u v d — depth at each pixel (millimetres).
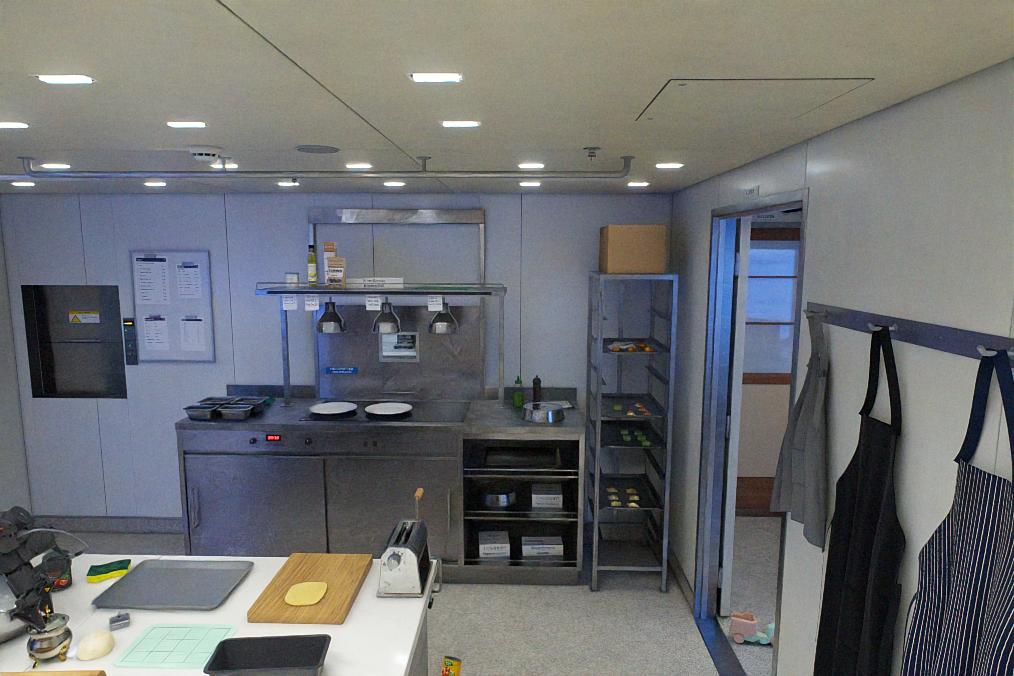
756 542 4045
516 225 3814
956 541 1225
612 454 3994
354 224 3840
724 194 2782
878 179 1565
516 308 3884
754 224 4161
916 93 1379
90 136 1932
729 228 2942
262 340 3955
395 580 1809
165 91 1382
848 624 1585
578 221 3801
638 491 3689
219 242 3878
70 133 1883
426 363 3919
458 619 3189
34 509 4153
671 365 3280
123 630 1659
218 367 3987
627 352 3305
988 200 1192
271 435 3403
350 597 1765
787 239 4293
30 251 3918
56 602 1790
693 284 3286
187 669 1505
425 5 894
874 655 1479
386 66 1189
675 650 2946
